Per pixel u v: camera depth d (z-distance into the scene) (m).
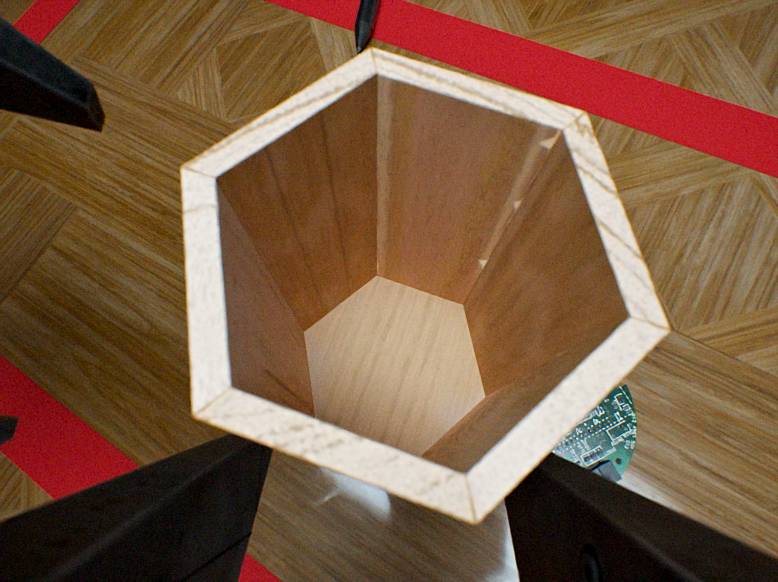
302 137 0.096
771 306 0.241
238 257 0.096
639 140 0.282
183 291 0.289
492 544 0.223
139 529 0.061
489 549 0.222
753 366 0.233
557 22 0.319
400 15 0.339
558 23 0.318
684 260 0.255
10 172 0.340
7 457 0.269
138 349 0.281
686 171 0.271
